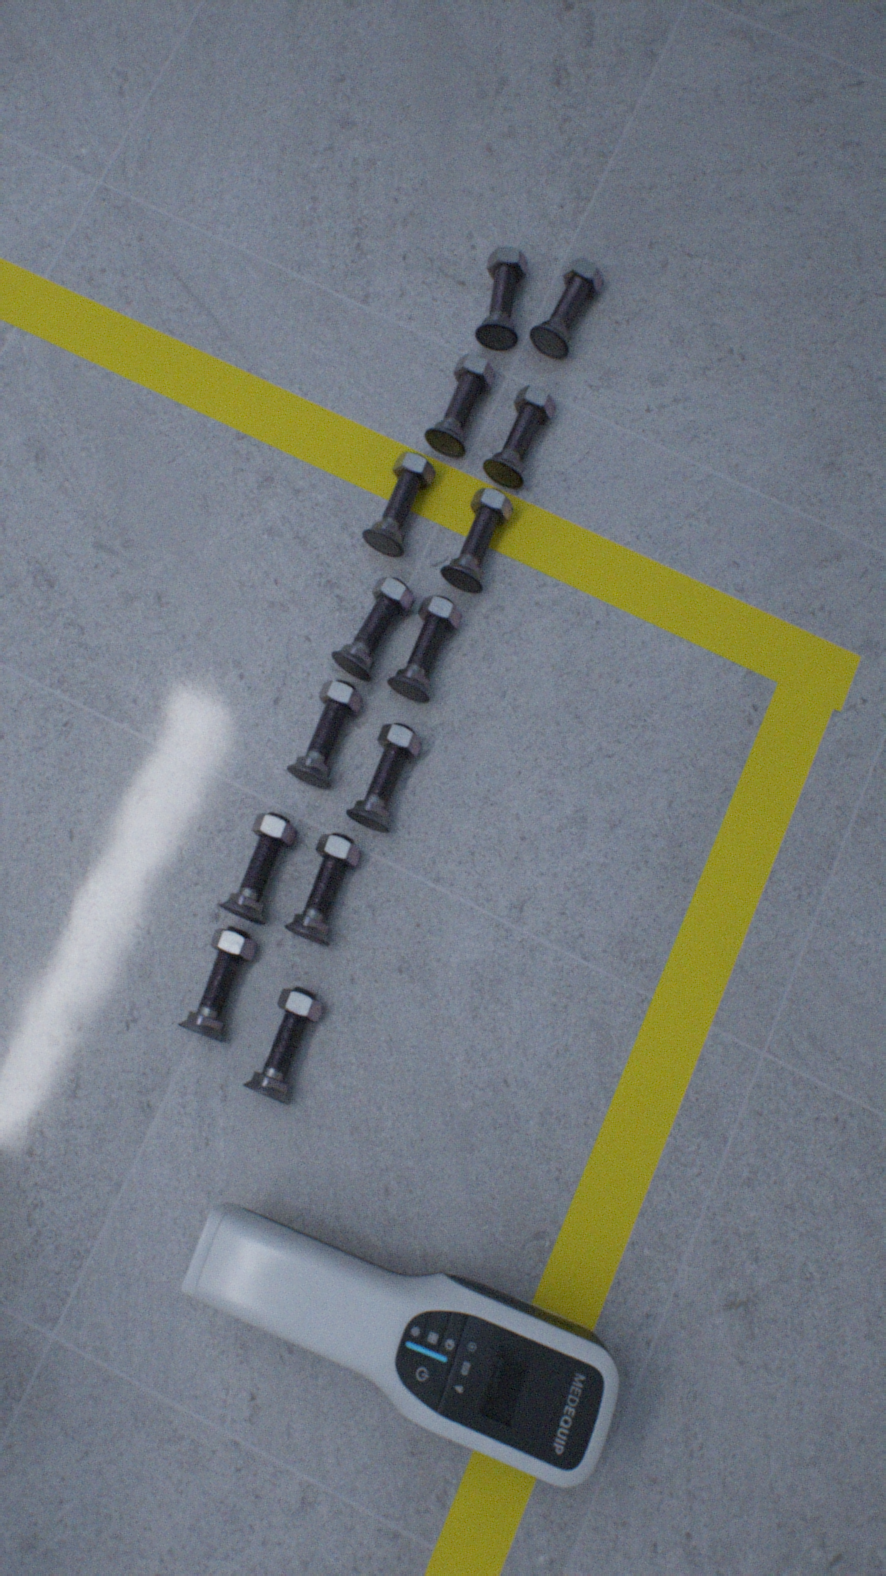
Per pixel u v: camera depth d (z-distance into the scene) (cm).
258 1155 67.9
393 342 77.7
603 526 75.5
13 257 78.3
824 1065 69.4
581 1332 63.2
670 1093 68.9
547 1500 64.8
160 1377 65.6
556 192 80.0
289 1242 61.8
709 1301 66.8
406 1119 68.4
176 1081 68.6
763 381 77.6
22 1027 69.0
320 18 82.2
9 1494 64.3
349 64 81.6
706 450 76.6
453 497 75.7
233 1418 65.2
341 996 69.6
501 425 76.7
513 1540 64.3
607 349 77.9
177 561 74.5
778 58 82.3
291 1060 68.9
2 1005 69.2
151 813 71.5
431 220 79.4
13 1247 66.7
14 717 72.4
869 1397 66.1
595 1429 60.2
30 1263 66.5
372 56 81.7
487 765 72.4
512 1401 60.5
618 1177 68.0
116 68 81.2
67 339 77.2
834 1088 69.2
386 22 82.3
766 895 71.2
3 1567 63.6
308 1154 67.9
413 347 77.6
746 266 79.2
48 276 78.1
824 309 78.7
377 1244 67.1
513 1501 64.7
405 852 71.3
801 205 80.1
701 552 75.3
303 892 70.8
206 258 78.6
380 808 69.6
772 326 78.4
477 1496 64.7
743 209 80.0
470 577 72.2
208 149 80.1
